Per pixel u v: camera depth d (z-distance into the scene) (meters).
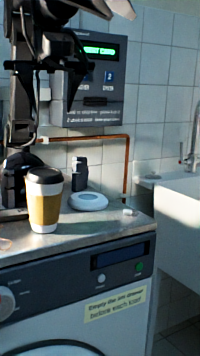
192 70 1.538
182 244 1.295
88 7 0.504
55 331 0.645
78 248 0.629
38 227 0.627
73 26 1.193
